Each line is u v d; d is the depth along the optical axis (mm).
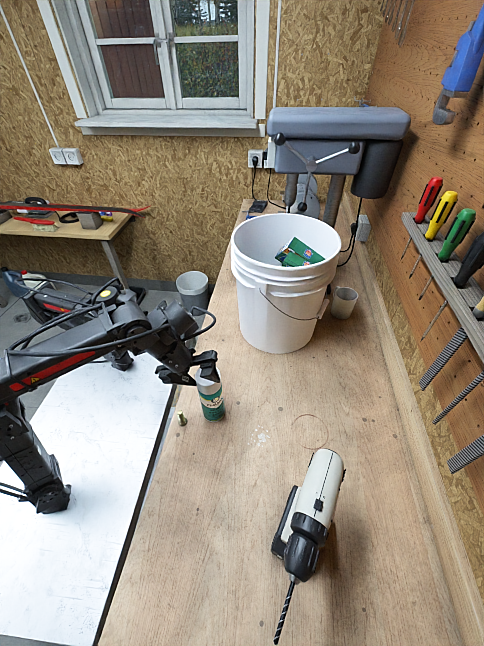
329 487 452
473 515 516
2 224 1935
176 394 1861
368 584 548
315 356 939
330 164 864
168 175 1889
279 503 646
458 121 618
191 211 2044
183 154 1785
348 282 1216
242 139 1681
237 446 737
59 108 1704
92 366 976
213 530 613
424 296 694
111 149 1825
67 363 458
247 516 629
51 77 1601
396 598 534
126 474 731
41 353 392
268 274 720
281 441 744
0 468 748
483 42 499
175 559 580
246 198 1922
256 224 898
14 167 2001
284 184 1825
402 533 603
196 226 2121
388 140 817
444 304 549
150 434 804
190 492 665
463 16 634
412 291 757
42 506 613
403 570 561
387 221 977
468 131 581
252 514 632
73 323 893
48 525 658
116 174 1933
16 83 1646
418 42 855
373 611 523
